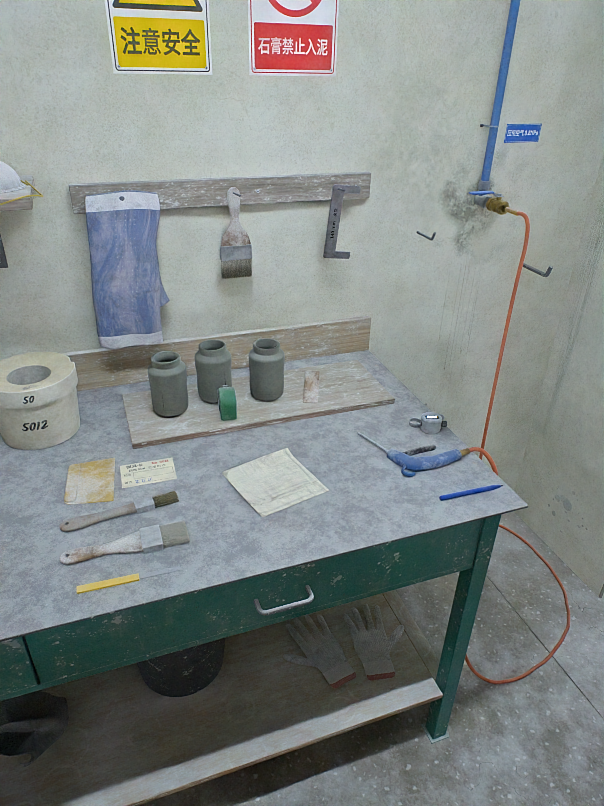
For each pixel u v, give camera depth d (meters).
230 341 1.541
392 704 1.422
